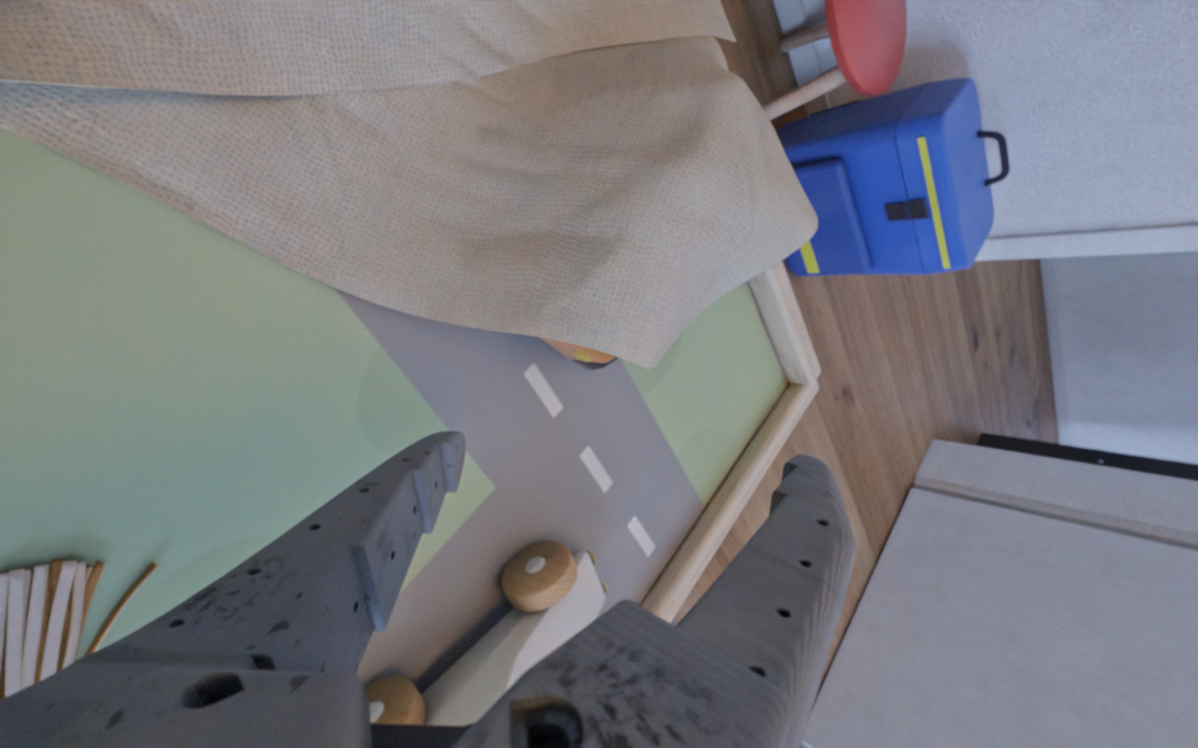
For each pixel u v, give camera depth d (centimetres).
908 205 106.4
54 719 5.3
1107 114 103.0
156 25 15.3
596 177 20.6
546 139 21.7
